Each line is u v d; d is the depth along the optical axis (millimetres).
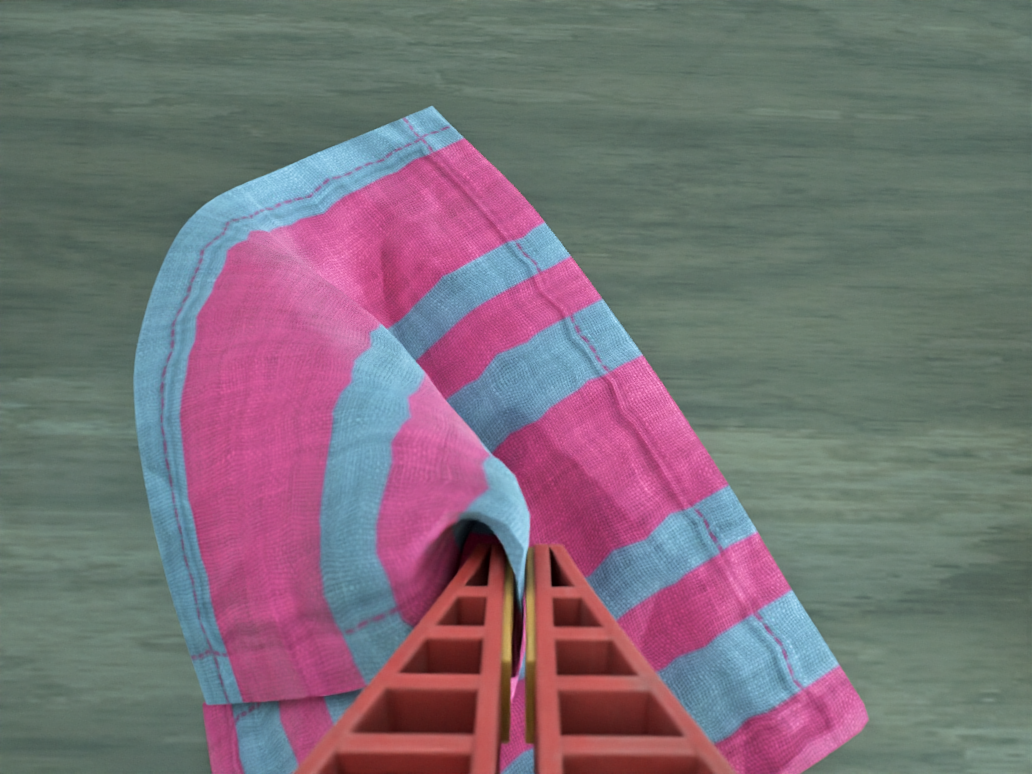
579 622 102
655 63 233
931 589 181
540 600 99
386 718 83
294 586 115
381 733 83
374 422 118
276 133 219
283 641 119
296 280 157
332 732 76
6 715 164
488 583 104
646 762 74
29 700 166
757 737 157
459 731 84
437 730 84
